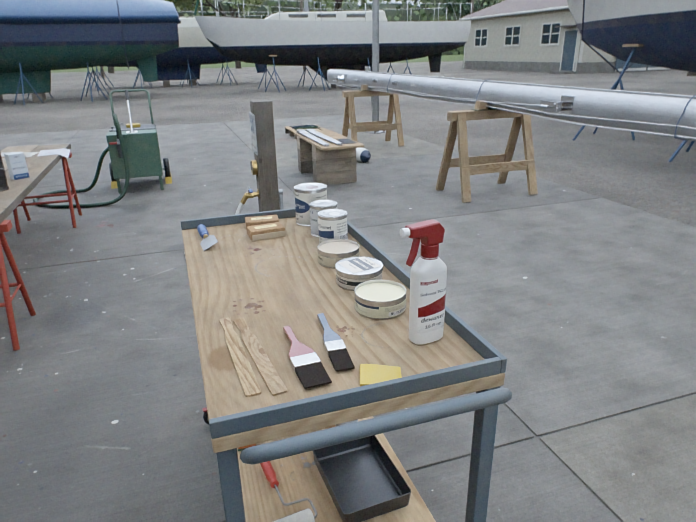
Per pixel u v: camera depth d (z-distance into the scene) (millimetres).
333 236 1536
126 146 5342
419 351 1020
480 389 942
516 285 3203
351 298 1245
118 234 4272
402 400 892
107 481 1791
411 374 948
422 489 1731
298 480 1460
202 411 2132
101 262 3698
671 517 1609
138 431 2026
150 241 4095
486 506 1069
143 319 2886
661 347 2514
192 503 1696
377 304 1130
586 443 1916
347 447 1557
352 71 8380
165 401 2199
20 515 1665
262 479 1466
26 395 2257
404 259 3637
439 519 1619
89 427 2054
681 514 1619
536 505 1661
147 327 2800
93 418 2105
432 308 1016
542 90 4213
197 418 2092
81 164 7089
